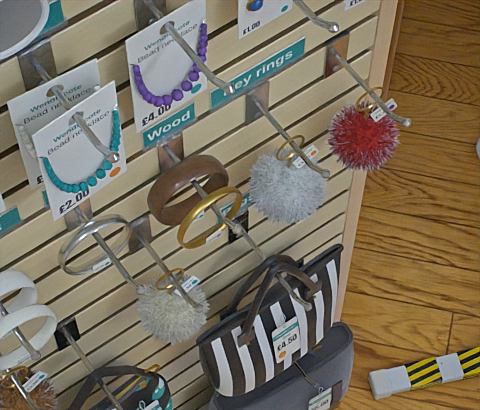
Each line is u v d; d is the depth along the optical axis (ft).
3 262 3.618
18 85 3.016
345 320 6.423
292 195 3.886
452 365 6.229
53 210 3.195
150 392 4.482
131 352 4.722
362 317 6.431
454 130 6.956
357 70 4.079
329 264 4.615
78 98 3.066
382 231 6.662
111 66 3.196
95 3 2.957
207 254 4.502
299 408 5.433
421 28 7.277
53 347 4.264
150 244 4.119
